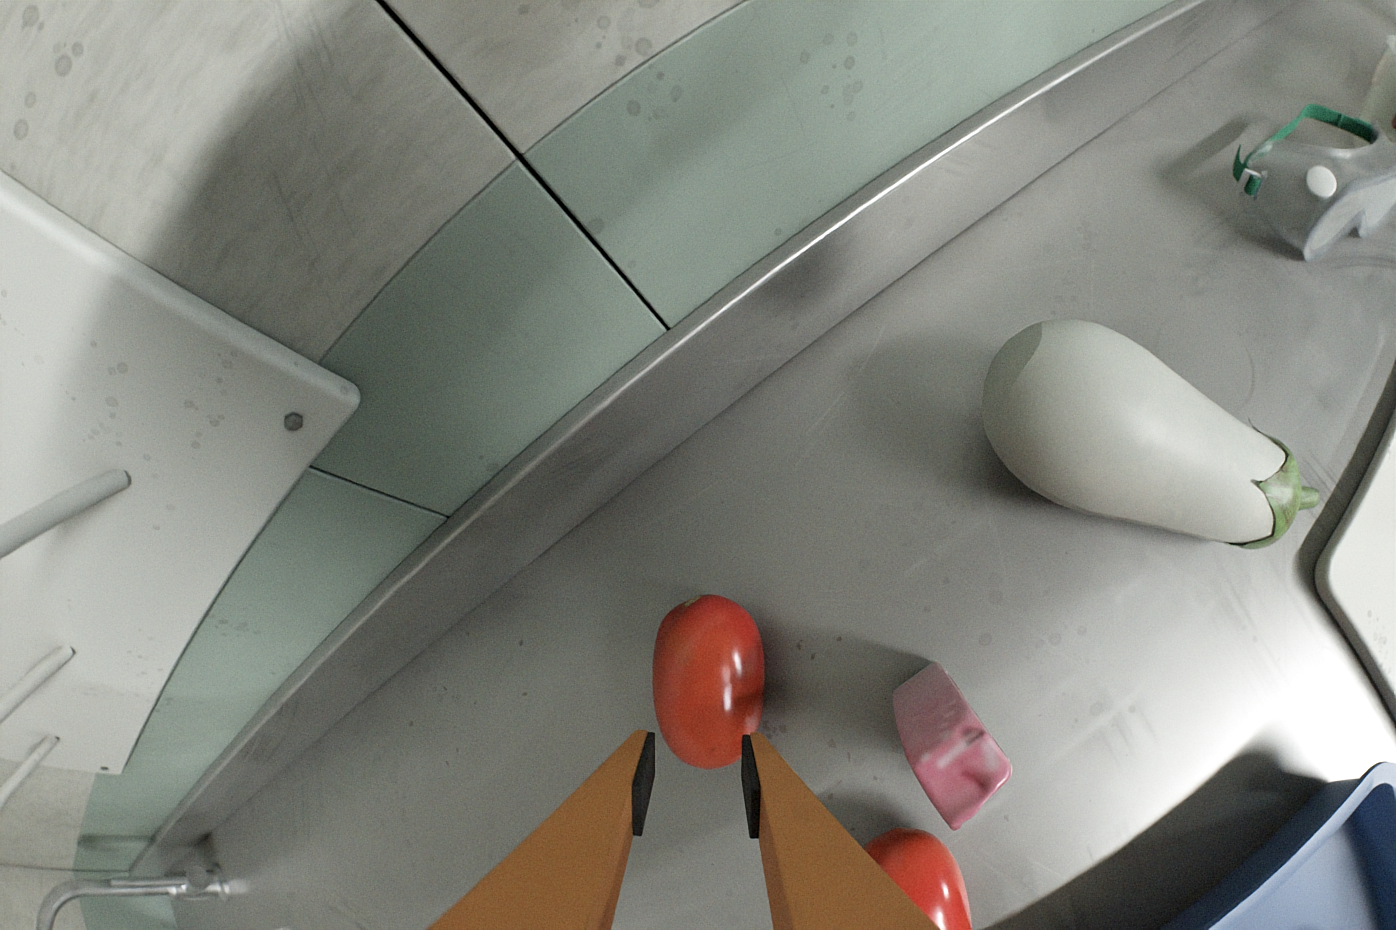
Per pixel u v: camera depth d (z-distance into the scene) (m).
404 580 0.264
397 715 0.325
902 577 0.246
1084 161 0.275
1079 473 0.178
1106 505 0.183
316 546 0.222
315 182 0.118
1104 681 0.198
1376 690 0.133
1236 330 0.215
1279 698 0.159
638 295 0.236
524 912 0.054
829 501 0.270
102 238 0.079
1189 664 0.184
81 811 0.220
